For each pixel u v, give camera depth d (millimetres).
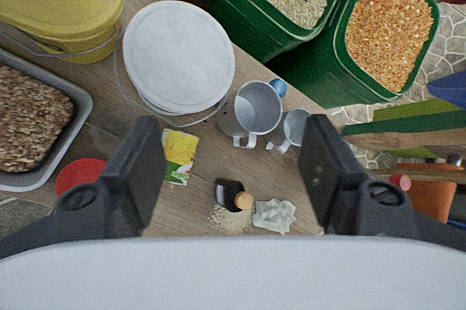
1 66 435
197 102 404
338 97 926
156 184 105
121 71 513
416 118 546
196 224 559
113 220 76
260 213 616
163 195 534
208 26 416
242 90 554
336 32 746
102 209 68
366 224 63
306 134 108
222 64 423
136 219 89
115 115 506
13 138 434
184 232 548
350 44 759
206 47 413
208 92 412
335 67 769
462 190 2021
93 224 64
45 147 449
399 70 811
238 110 607
